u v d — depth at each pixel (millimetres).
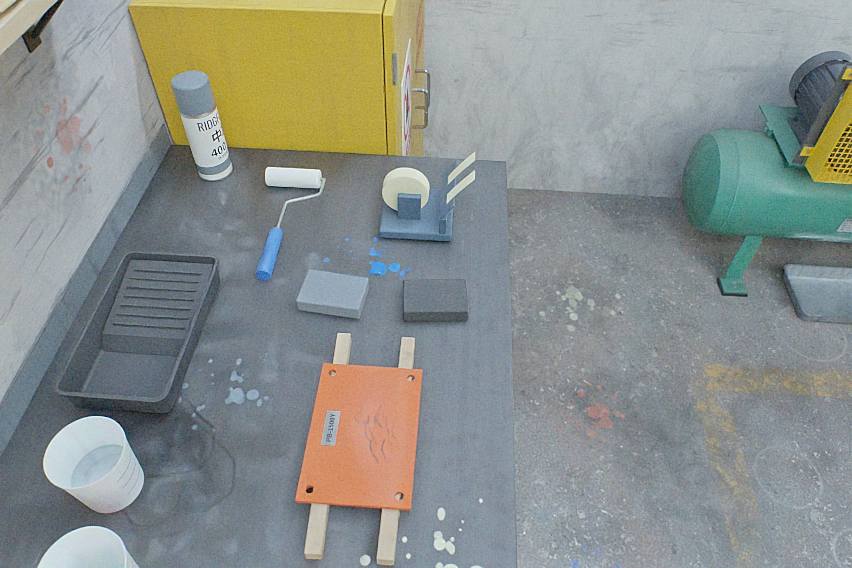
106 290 931
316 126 1219
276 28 1071
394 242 1078
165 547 734
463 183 1024
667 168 2356
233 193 1156
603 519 1610
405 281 986
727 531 1591
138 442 823
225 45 1100
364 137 1231
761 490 1665
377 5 1059
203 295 928
